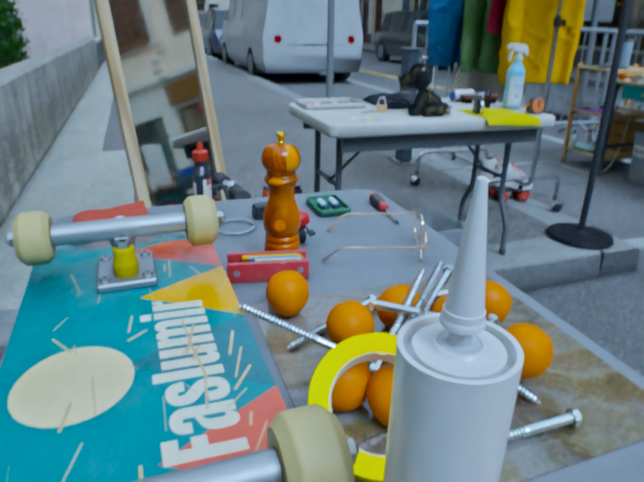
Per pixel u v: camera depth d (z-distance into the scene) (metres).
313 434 0.241
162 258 0.601
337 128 1.730
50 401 0.372
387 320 0.547
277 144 0.666
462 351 0.197
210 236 0.554
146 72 1.750
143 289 0.530
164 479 0.232
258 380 0.404
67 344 0.439
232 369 0.414
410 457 0.204
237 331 0.467
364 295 0.640
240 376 0.407
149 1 1.735
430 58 2.839
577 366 0.511
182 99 1.862
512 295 0.646
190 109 1.890
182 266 0.584
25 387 0.387
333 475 0.234
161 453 0.328
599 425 0.434
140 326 0.466
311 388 0.392
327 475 0.234
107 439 0.338
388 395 0.410
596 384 0.485
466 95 2.246
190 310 0.496
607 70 3.876
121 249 0.528
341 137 1.749
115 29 1.656
